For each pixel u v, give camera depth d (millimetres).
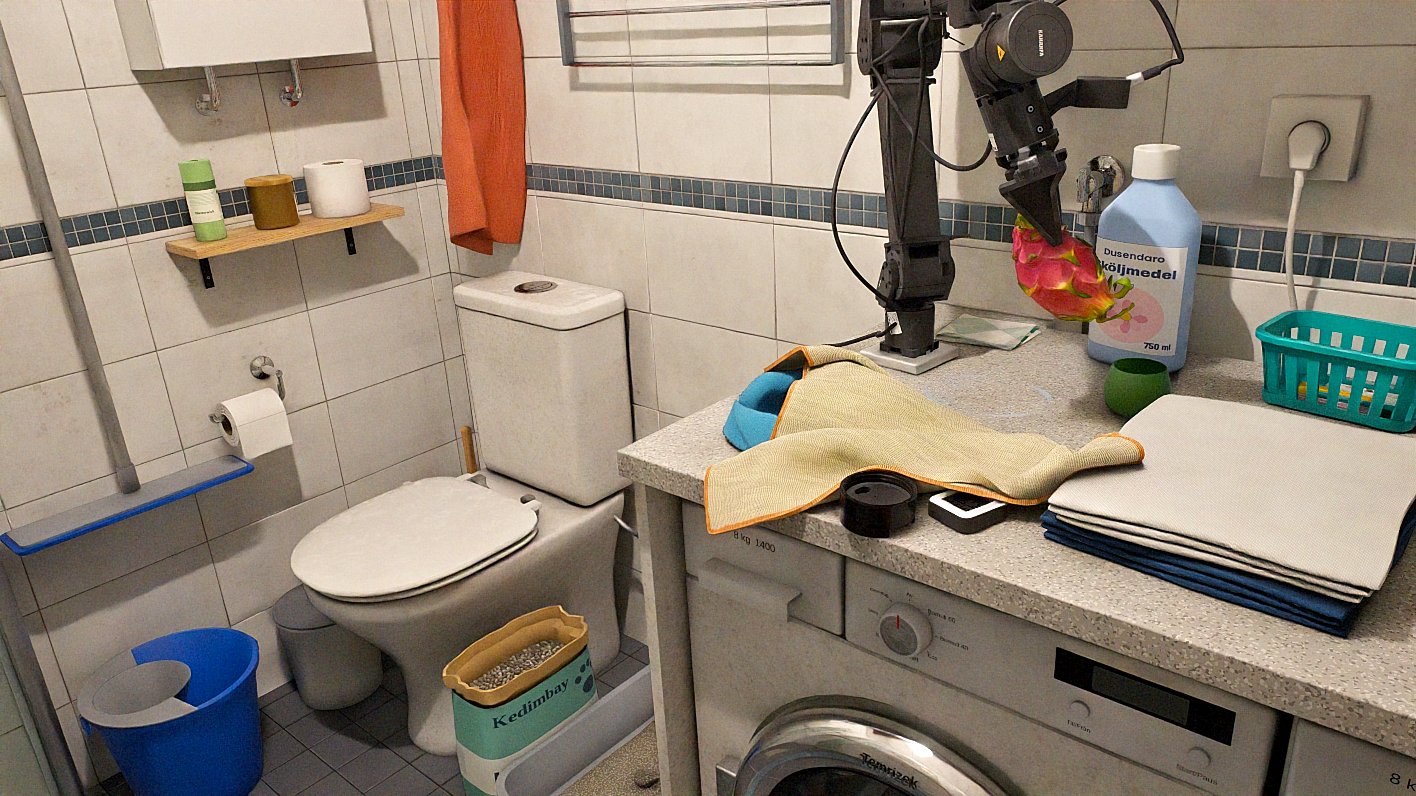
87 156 1719
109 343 1804
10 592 1701
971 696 937
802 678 1082
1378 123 1082
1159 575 780
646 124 1776
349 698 2110
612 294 1900
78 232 1732
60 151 1688
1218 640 707
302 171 2007
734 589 1063
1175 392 1129
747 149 1647
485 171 2038
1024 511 894
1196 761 796
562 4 1763
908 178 1127
